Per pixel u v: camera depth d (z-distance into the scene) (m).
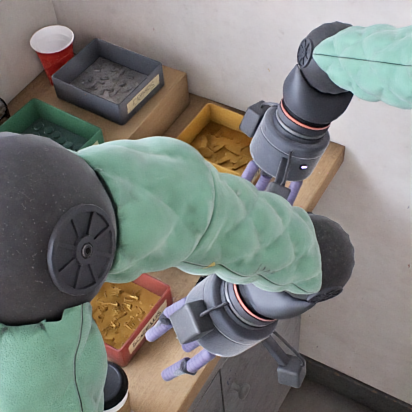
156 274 1.118
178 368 0.780
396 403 1.803
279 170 0.823
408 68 0.597
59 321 0.331
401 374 1.718
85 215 0.329
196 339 0.708
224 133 1.295
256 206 0.494
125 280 0.402
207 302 0.700
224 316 0.690
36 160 0.327
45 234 0.314
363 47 0.671
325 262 0.610
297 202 1.191
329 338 1.774
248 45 1.220
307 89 0.785
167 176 0.400
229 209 0.451
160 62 1.251
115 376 0.897
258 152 0.855
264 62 1.229
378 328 1.629
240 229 0.470
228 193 0.453
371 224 1.385
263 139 0.843
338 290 0.632
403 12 1.021
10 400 0.327
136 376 1.011
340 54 0.707
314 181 1.218
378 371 1.764
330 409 1.904
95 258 0.339
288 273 0.550
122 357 0.999
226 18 1.203
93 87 1.279
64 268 0.321
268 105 0.882
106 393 0.883
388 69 0.624
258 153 0.855
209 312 0.686
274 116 0.841
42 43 1.369
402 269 1.433
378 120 1.188
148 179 0.391
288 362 0.745
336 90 0.777
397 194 1.289
